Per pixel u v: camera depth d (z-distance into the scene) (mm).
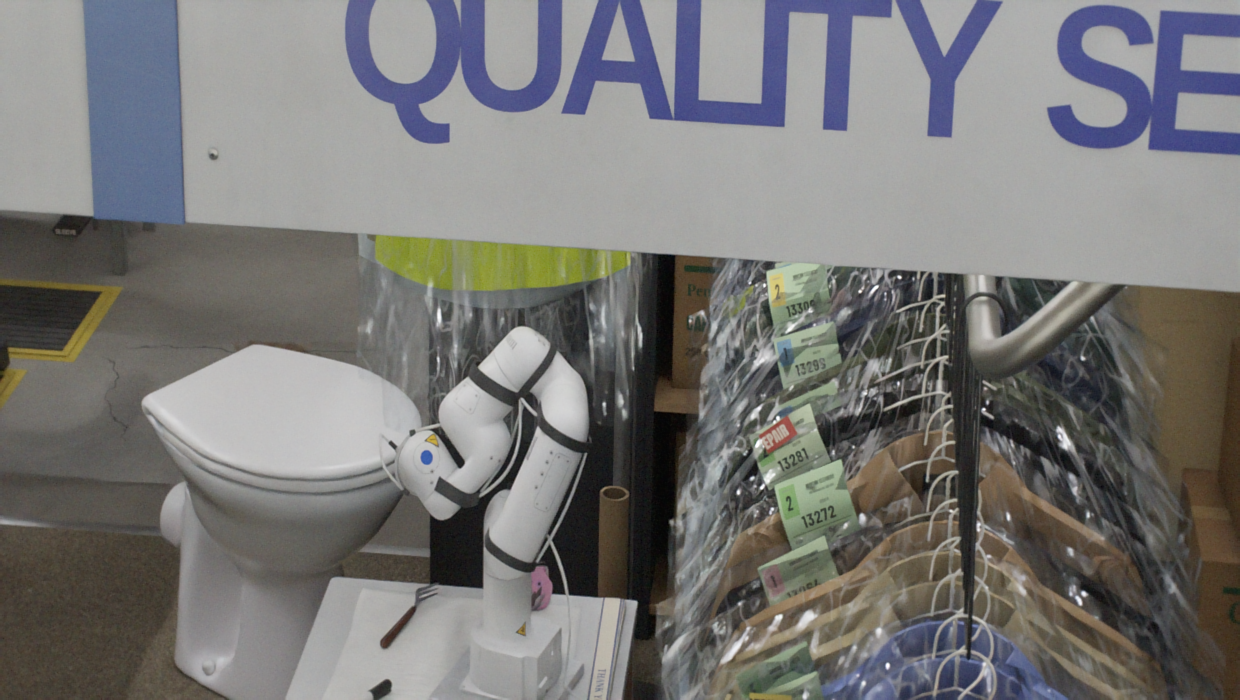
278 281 7066
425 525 5840
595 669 4181
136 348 6653
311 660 4213
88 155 1785
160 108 1765
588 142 1743
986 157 1716
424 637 4285
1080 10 1677
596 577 5381
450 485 3964
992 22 1687
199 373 5146
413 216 1773
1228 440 5297
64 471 6032
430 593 4417
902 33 1696
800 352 3065
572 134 1742
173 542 5273
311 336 6747
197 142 1773
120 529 5782
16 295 6925
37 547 5705
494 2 1718
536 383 3943
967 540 2202
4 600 5496
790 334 3069
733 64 1715
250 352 5241
